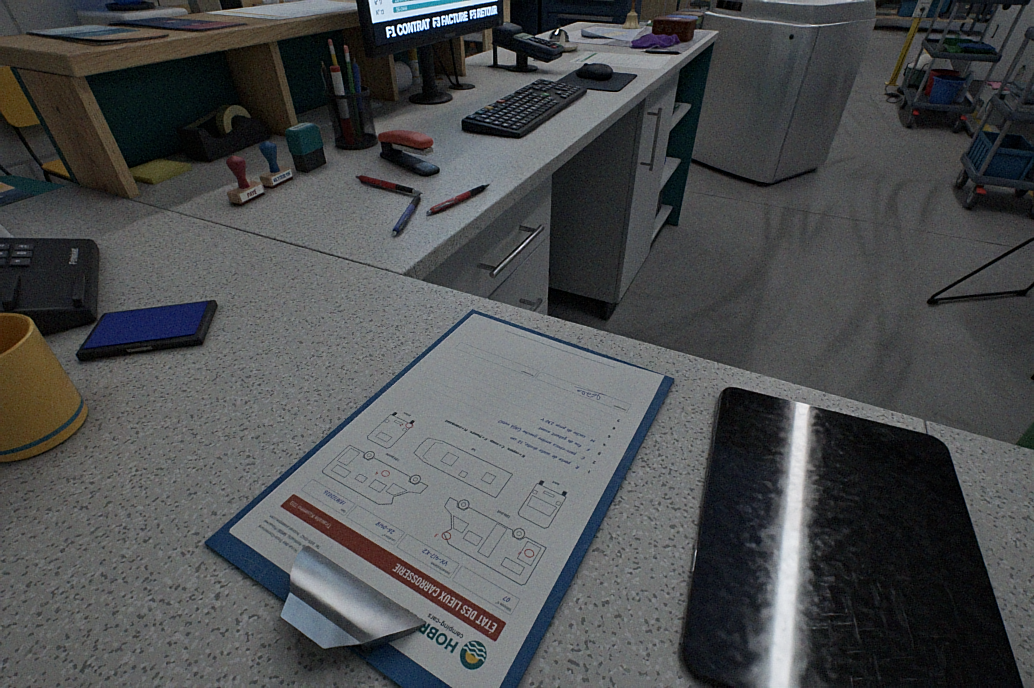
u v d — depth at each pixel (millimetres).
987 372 1881
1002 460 408
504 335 526
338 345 518
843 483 380
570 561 337
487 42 3105
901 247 2638
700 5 6826
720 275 2412
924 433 419
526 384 468
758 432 419
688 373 488
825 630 300
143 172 864
